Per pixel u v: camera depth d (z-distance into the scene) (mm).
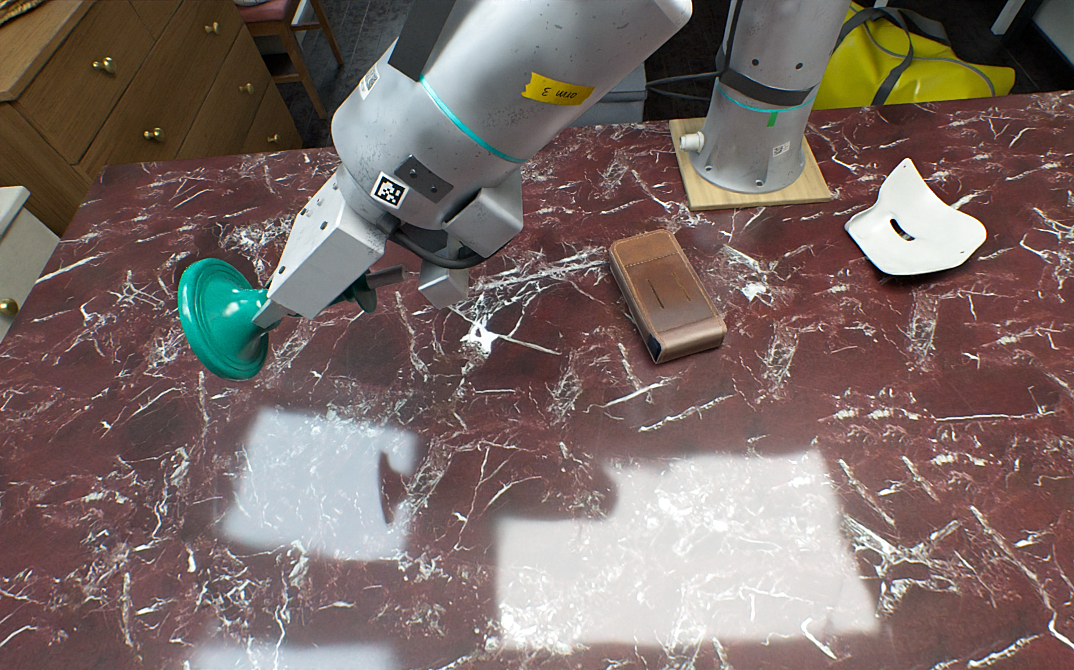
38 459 646
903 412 606
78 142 1207
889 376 630
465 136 301
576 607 525
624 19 261
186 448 641
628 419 624
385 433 635
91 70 1250
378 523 580
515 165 333
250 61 1911
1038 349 635
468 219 343
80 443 654
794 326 674
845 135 849
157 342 726
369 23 2772
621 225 780
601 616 519
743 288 709
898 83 1816
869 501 558
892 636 494
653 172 833
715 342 650
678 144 847
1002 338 645
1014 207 750
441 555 559
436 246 401
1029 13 2215
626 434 615
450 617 527
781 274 717
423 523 577
